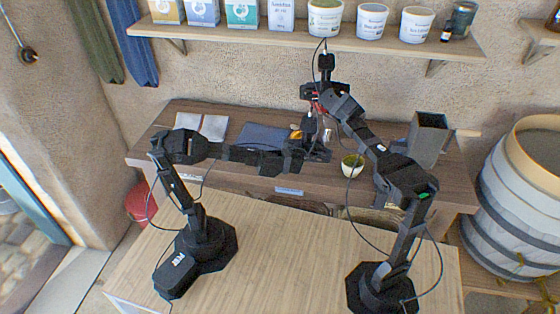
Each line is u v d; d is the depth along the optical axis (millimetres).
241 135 1334
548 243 1042
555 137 1173
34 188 1544
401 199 629
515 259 1156
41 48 1239
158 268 928
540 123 1201
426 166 1021
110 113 1708
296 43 1031
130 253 1023
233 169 1194
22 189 1522
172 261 944
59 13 1308
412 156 993
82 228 1733
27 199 1581
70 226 1747
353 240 1060
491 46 1140
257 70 1380
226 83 1462
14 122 1222
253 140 1312
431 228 1216
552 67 1133
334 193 1150
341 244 1049
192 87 1524
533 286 1243
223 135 1315
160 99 1609
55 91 1344
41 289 1682
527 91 1222
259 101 1500
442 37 1017
